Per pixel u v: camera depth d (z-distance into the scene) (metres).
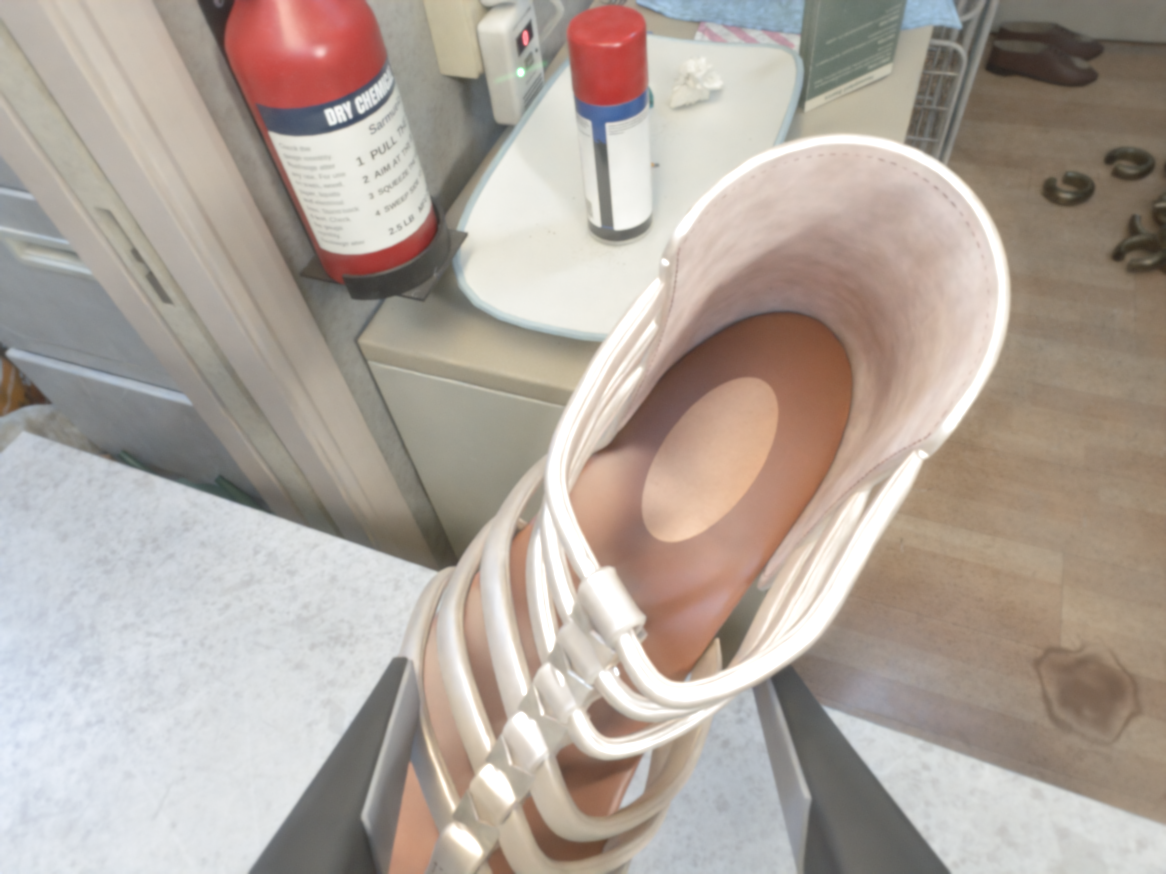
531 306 0.748
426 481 1.022
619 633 0.134
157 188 0.576
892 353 0.200
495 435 0.871
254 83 0.562
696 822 0.513
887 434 0.176
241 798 0.551
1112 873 0.475
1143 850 0.480
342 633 0.616
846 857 0.137
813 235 0.181
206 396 0.816
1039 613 1.396
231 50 0.559
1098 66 2.312
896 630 1.404
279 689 0.594
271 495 0.969
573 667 0.162
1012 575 1.441
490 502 1.002
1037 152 2.119
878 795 0.148
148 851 0.537
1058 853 0.483
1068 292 1.822
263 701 0.590
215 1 0.583
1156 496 1.504
